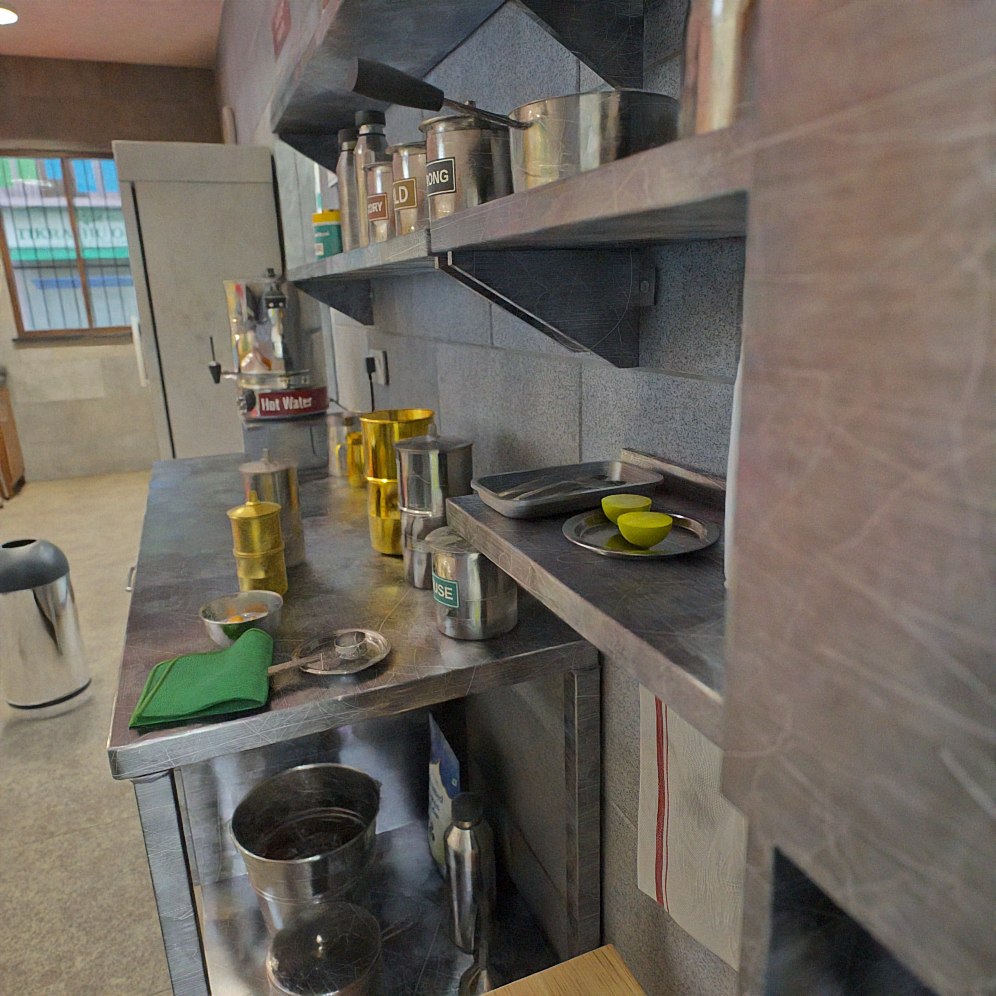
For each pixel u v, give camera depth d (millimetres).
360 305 1935
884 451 221
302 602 1150
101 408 5879
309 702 865
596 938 1126
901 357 212
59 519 4777
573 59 886
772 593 274
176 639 1040
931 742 220
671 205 378
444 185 890
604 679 1025
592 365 943
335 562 1317
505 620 1013
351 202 1479
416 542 1163
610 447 926
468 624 997
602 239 628
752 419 272
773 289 254
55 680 2453
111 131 5486
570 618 550
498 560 673
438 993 1252
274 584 1162
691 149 356
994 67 178
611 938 1117
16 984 1505
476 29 1130
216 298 3303
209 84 5651
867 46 209
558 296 777
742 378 274
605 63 739
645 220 456
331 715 875
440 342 1491
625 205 413
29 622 2376
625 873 1045
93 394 5836
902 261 208
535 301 769
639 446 865
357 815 1479
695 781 704
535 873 1386
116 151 3038
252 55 3488
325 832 1508
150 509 1699
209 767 1450
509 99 1058
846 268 225
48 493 5453
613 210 425
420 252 830
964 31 184
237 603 1079
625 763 1001
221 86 5171
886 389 218
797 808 277
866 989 376
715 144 340
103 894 1726
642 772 808
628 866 1034
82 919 1658
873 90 209
